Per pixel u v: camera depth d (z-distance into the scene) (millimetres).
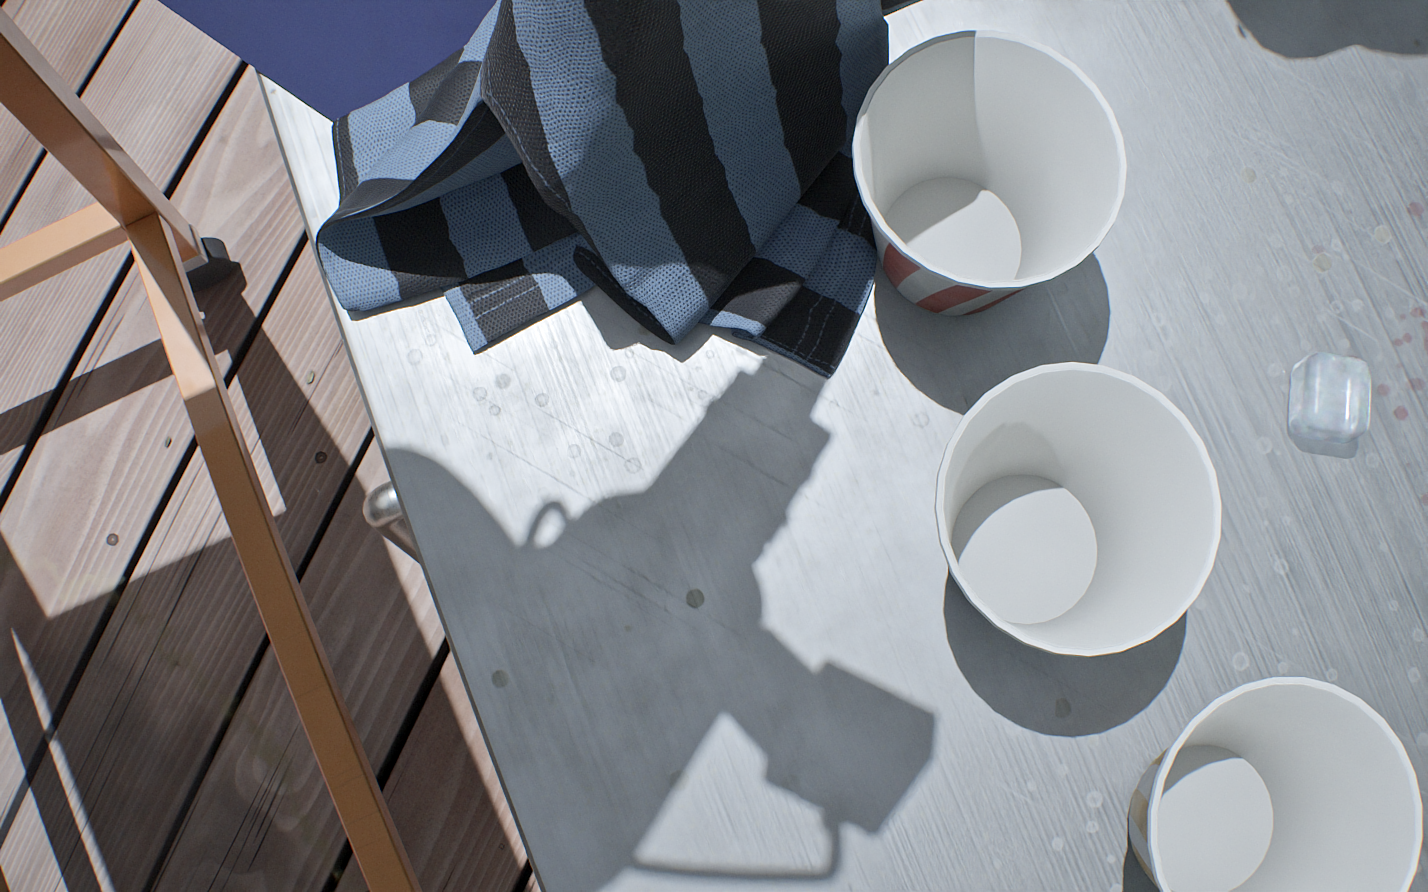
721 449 492
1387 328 502
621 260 459
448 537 485
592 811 466
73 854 1326
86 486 1406
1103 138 440
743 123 448
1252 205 512
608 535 486
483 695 474
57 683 1363
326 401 1426
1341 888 409
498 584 482
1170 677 475
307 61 522
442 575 483
